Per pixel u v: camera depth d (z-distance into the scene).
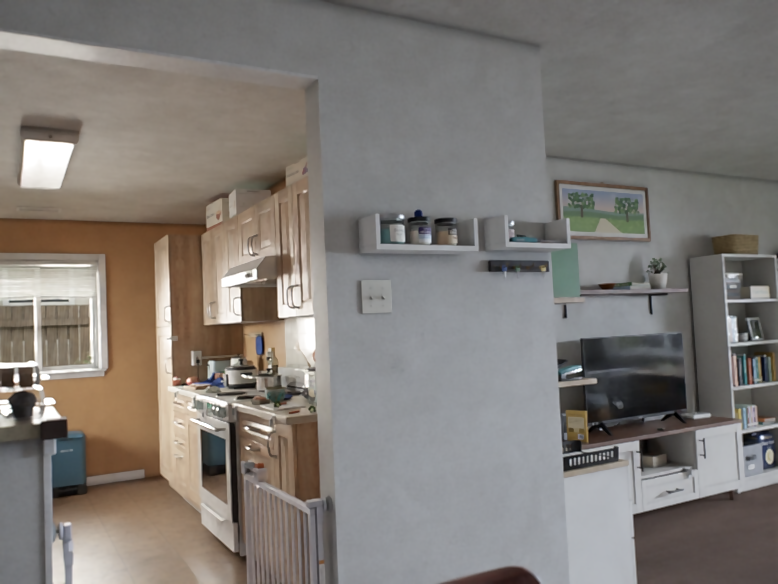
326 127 2.297
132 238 6.567
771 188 5.904
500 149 2.655
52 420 1.799
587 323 4.753
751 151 4.794
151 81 2.981
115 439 6.380
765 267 5.434
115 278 6.470
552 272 2.822
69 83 2.962
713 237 5.290
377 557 2.287
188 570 3.870
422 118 2.488
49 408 2.173
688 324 5.266
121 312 6.476
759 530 4.122
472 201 2.573
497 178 2.639
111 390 6.390
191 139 3.887
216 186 5.146
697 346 5.245
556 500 2.678
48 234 6.217
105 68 2.816
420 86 2.492
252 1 2.198
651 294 5.058
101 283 6.393
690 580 3.397
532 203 2.716
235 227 4.935
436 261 2.477
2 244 6.034
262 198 5.088
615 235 4.925
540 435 2.660
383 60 2.423
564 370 2.825
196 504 5.223
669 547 3.893
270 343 5.311
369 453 2.297
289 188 3.994
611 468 2.888
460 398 2.490
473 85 2.611
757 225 5.773
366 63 2.388
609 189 4.925
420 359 2.418
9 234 6.065
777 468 5.276
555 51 2.850
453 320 2.497
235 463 4.023
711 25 2.662
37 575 1.803
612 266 4.907
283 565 2.469
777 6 2.521
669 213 5.242
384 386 2.341
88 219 6.300
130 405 6.462
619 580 2.874
